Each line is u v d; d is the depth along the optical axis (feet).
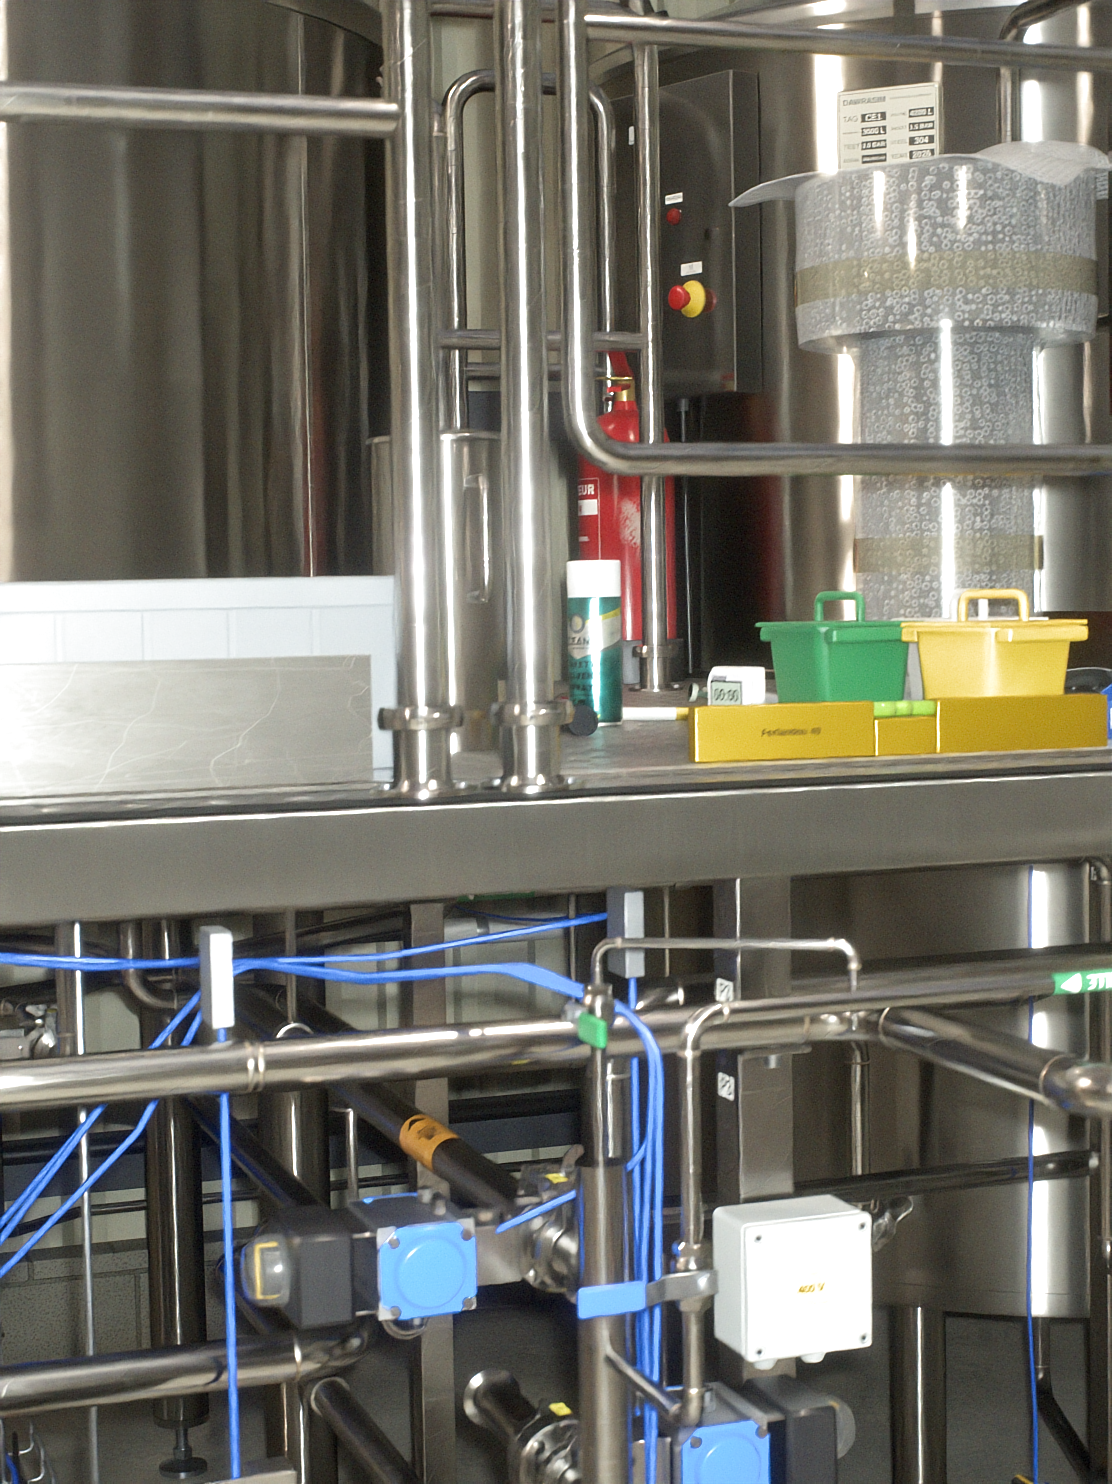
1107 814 6.765
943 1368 13.070
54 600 6.141
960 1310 12.750
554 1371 18.275
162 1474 16.241
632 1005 6.457
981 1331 19.042
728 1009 5.154
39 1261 18.596
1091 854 6.757
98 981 13.400
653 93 11.640
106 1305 18.787
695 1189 5.151
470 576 7.558
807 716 7.084
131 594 6.203
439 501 6.110
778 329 12.884
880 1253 12.895
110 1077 5.600
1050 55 6.633
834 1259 6.339
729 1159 6.594
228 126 5.889
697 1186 5.154
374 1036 5.839
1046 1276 12.609
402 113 6.007
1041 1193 12.586
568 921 6.725
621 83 13.742
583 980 15.008
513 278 6.134
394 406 6.075
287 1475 5.332
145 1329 18.901
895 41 6.473
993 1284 12.676
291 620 6.347
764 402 12.969
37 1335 18.617
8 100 5.689
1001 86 11.903
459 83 12.980
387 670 6.438
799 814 6.444
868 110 12.467
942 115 12.357
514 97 6.102
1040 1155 11.443
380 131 6.014
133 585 6.203
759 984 6.521
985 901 12.557
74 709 5.858
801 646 8.464
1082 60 6.670
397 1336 7.367
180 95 5.829
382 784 6.109
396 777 6.135
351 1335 6.094
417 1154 6.976
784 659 8.589
